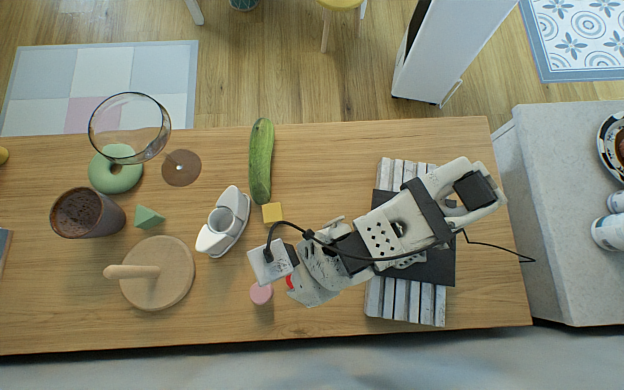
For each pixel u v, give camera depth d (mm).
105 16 1578
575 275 490
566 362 370
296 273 314
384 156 564
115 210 480
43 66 1486
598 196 526
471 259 516
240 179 551
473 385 315
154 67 1489
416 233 261
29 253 514
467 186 269
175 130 576
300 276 310
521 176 586
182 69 1487
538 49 1538
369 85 1478
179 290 483
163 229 526
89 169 534
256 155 518
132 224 528
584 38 1557
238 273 507
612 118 547
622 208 495
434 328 487
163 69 1487
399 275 463
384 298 461
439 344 483
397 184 508
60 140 569
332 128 579
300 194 544
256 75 1489
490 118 1435
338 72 1497
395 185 507
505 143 628
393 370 373
